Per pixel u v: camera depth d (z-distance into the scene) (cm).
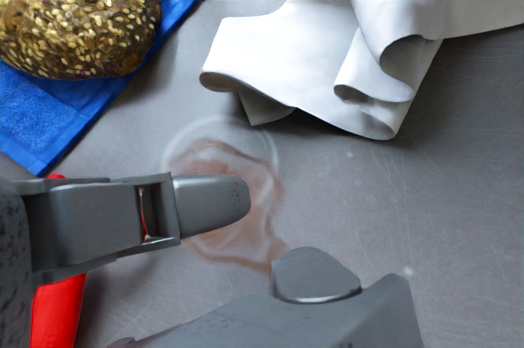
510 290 13.6
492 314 13.4
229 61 16.7
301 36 18.2
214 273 15.9
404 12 12.0
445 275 14.1
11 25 19.8
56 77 20.9
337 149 17.1
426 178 15.7
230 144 18.5
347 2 20.0
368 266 14.7
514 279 13.7
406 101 16.0
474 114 16.4
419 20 12.4
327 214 15.9
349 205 15.9
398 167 16.1
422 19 12.6
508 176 15.1
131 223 9.2
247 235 16.3
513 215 14.5
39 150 20.3
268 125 18.4
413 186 15.7
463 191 15.2
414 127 16.7
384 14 12.2
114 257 9.2
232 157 18.1
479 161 15.6
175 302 15.8
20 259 5.5
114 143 20.0
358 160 16.7
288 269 6.3
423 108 17.0
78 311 15.1
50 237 7.7
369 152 16.7
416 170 15.9
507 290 13.6
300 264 6.5
